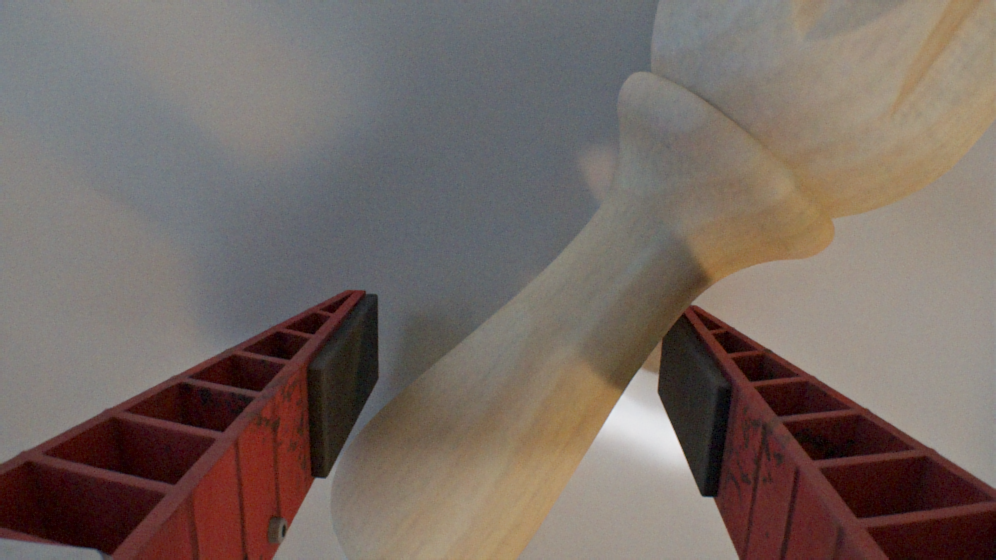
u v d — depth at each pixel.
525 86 0.116
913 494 0.064
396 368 0.121
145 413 0.069
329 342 0.091
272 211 0.118
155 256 0.118
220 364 0.081
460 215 0.118
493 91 0.116
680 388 0.099
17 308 0.119
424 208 0.118
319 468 0.086
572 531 0.125
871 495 0.063
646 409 0.122
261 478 0.069
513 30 0.115
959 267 0.120
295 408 0.079
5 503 0.054
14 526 0.055
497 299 0.120
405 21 0.114
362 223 0.118
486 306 0.120
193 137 0.116
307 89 0.115
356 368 0.100
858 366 0.122
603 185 0.118
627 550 0.125
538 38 0.115
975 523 0.054
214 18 0.114
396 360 0.121
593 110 0.116
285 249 0.118
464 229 0.118
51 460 0.056
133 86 0.115
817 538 0.056
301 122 0.116
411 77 0.115
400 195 0.118
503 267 0.119
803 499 0.059
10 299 0.119
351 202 0.118
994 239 0.120
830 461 0.062
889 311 0.121
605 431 0.123
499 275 0.119
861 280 0.120
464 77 0.116
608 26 0.115
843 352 0.122
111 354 0.120
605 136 0.117
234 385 0.084
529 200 0.118
